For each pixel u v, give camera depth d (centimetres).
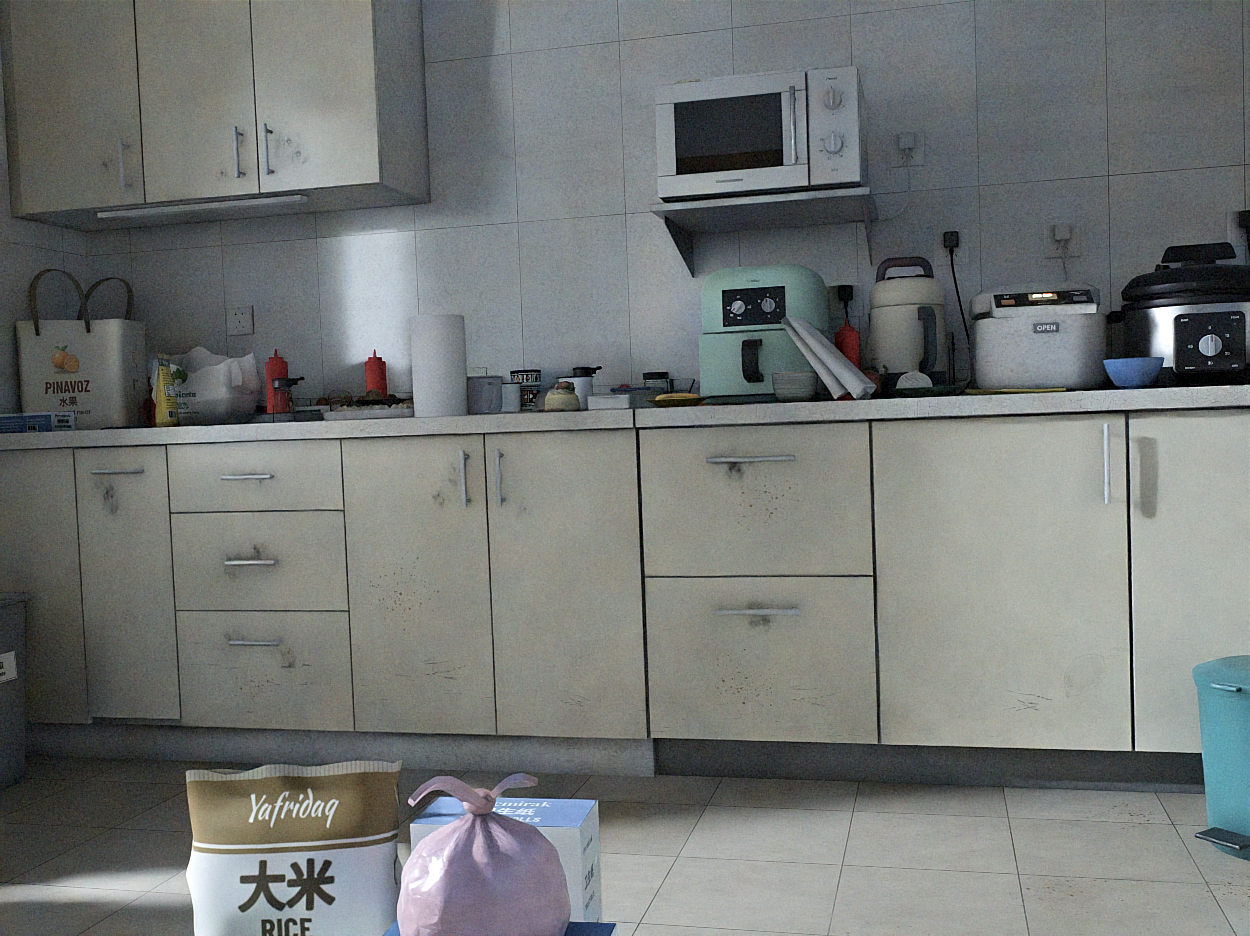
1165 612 243.4
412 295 339.8
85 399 326.9
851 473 256.7
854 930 191.1
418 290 339.3
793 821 243.0
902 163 305.5
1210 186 290.0
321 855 153.1
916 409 250.5
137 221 348.4
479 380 296.2
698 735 267.5
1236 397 236.0
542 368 331.9
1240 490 238.9
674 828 241.5
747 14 313.8
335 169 308.6
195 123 317.3
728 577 264.1
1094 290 261.8
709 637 265.8
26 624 307.4
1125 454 243.6
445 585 279.9
